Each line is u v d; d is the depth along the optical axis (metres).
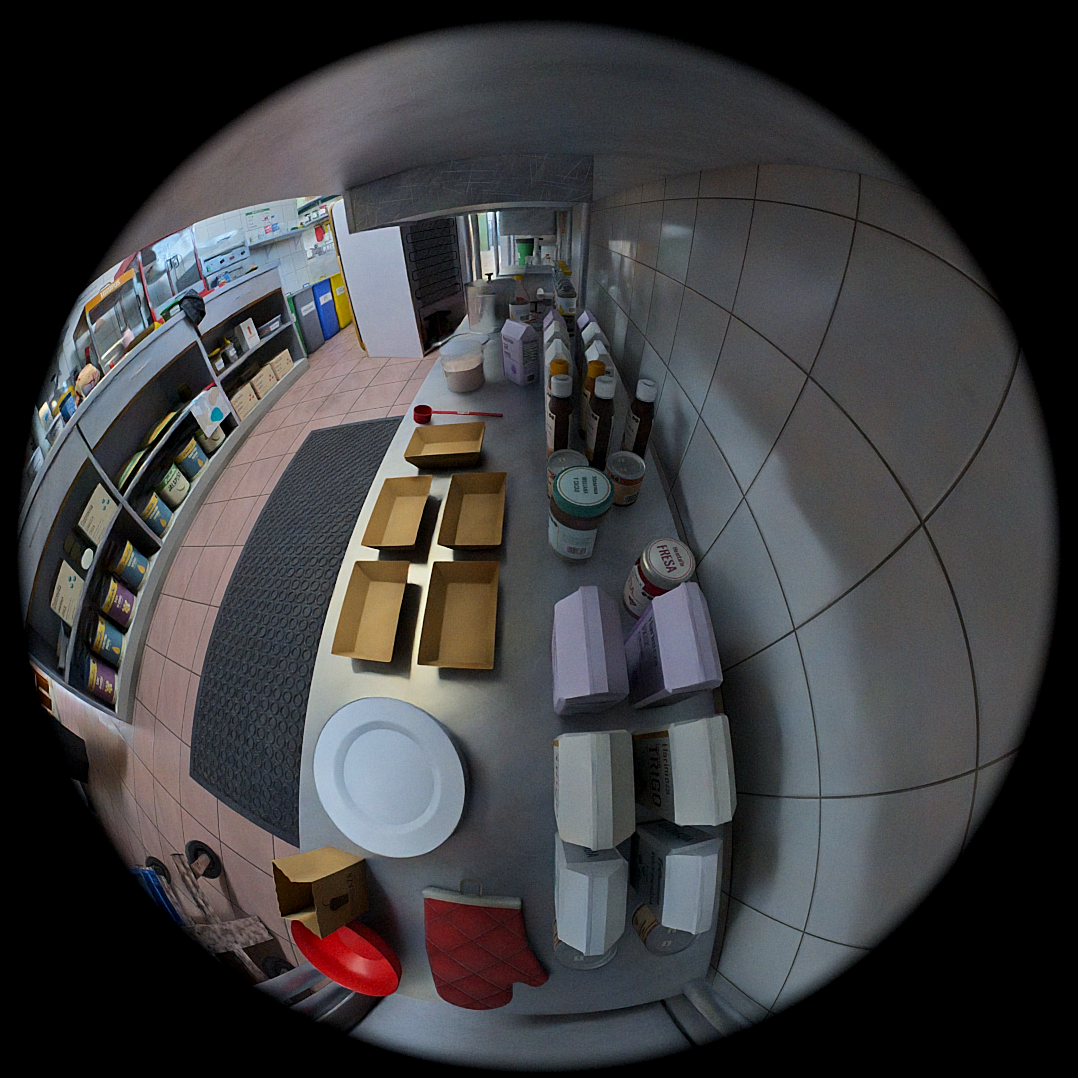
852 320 0.144
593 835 0.184
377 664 0.445
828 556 0.237
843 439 0.202
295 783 0.462
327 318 1.994
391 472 0.687
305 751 0.351
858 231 0.074
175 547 0.814
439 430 0.704
